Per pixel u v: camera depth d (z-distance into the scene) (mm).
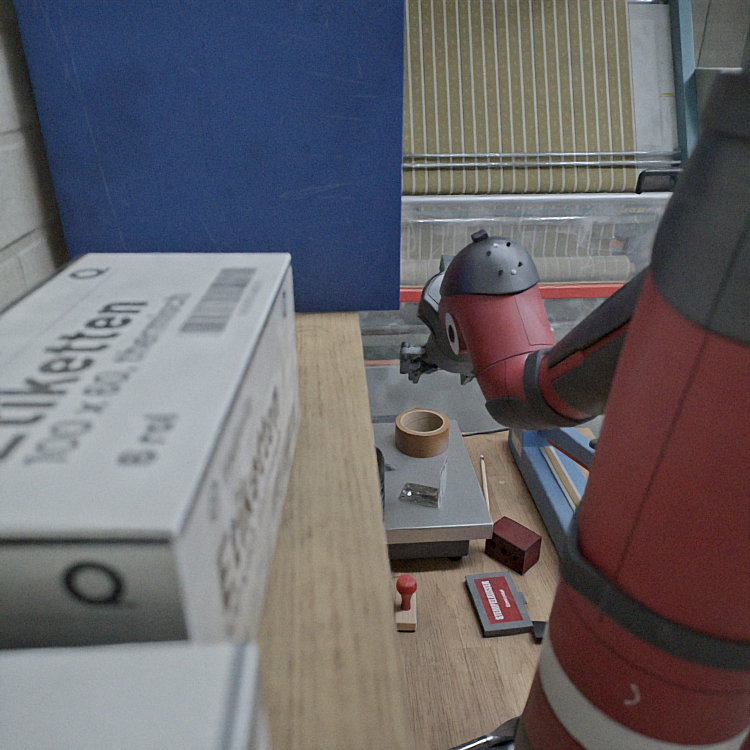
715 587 255
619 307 469
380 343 2211
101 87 499
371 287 586
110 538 158
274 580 293
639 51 3435
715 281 225
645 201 1508
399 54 503
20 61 507
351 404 439
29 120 520
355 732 228
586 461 1024
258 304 297
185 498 169
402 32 497
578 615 311
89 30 481
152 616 170
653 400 256
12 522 159
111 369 236
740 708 288
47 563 162
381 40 498
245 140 523
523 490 1247
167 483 174
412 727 810
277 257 365
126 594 167
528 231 3660
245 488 243
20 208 500
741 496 236
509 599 979
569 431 1117
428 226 3555
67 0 472
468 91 3359
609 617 288
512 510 1193
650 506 263
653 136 3411
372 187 547
